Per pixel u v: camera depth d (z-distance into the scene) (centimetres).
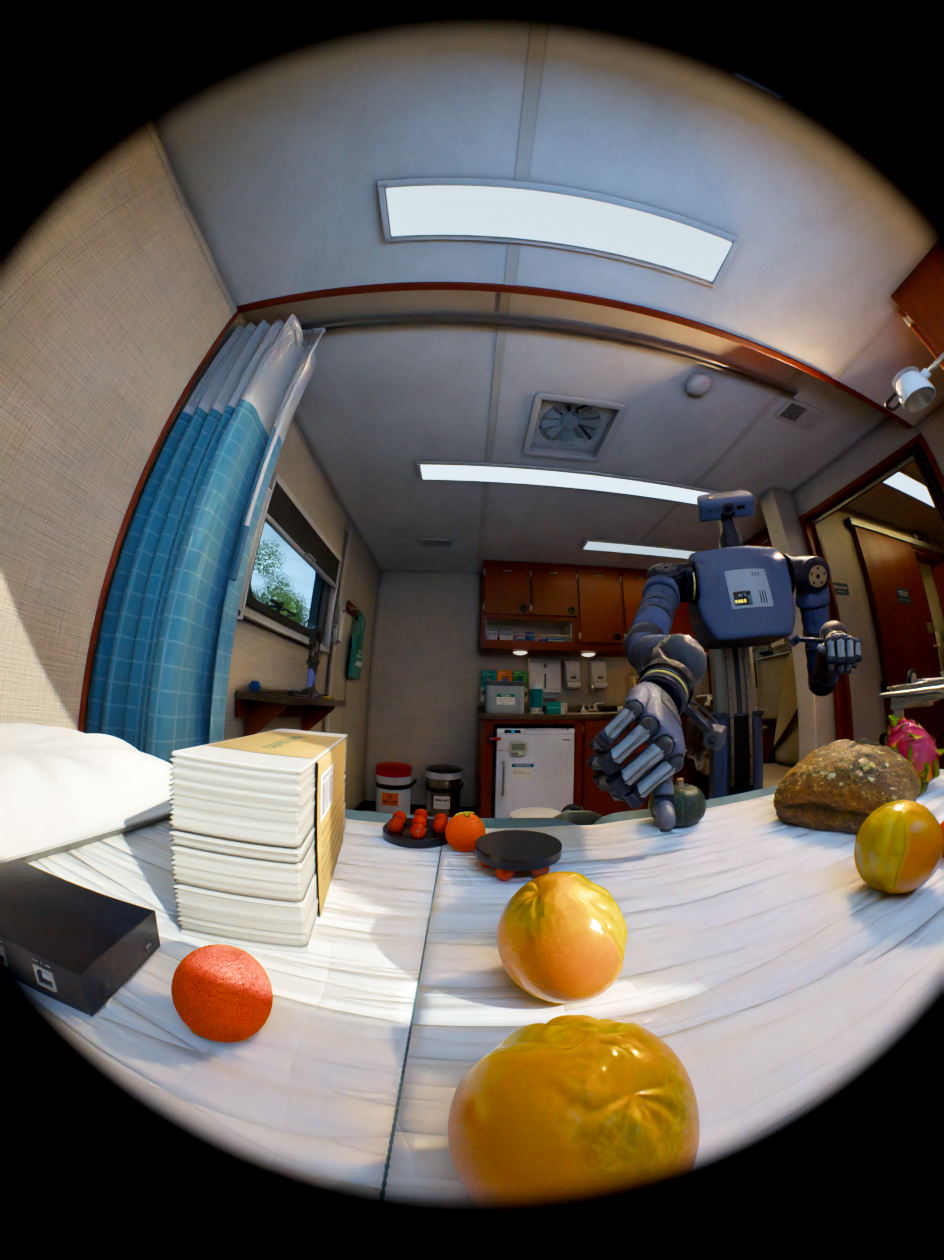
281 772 16.3
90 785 17.9
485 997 11.9
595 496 203.4
